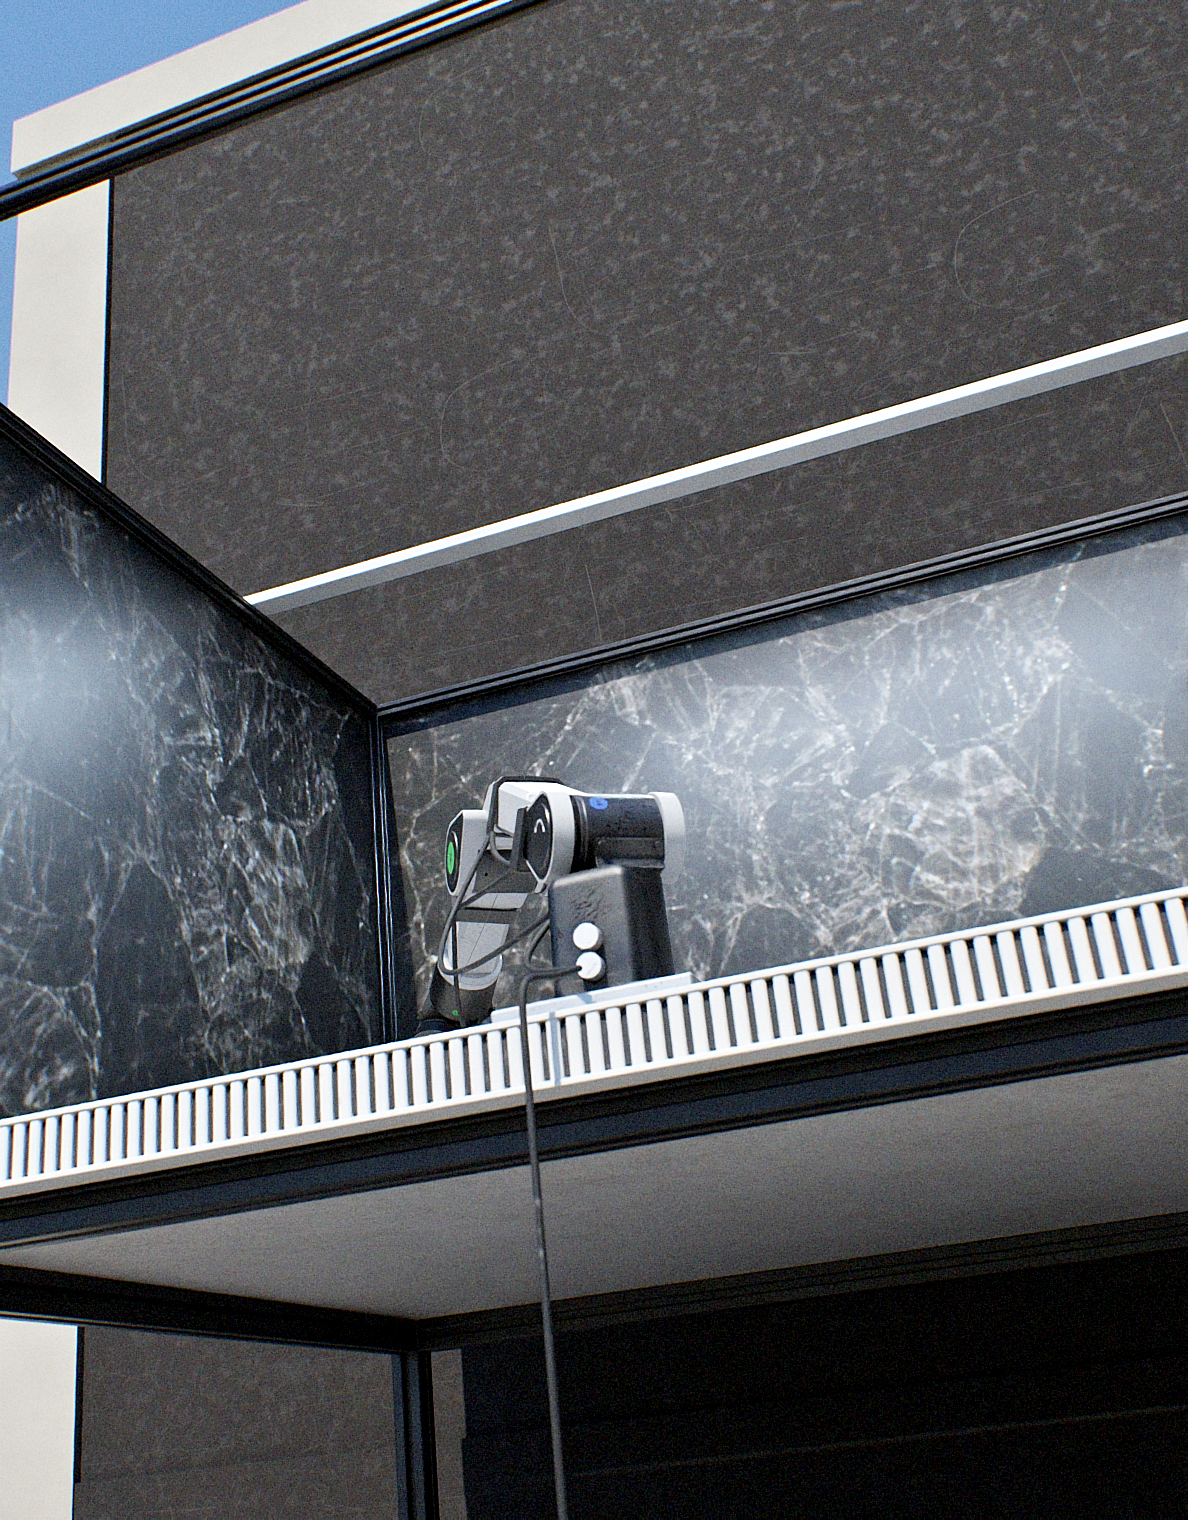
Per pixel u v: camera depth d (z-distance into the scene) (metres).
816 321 2.657
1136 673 2.105
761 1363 2.133
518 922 2.299
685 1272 1.916
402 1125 1.017
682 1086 0.980
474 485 2.794
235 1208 1.082
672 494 2.041
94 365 3.236
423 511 2.815
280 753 2.210
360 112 3.210
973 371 2.522
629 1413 2.171
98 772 1.807
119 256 3.320
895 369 2.573
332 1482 2.271
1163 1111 1.273
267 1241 1.444
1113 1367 1.971
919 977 0.907
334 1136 1.027
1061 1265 1.860
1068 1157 1.427
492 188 3.015
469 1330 2.082
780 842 2.200
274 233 3.181
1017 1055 0.913
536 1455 2.183
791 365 2.646
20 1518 2.438
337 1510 2.254
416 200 3.074
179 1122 1.045
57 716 1.759
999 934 0.899
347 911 2.288
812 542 2.521
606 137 2.957
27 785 1.684
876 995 0.912
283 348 3.067
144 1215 1.077
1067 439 2.426
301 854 2.201
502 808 1.305
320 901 2.221
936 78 2.737
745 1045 0.929
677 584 2.582
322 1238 1.456
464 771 2.416
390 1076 1.006
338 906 2.266
